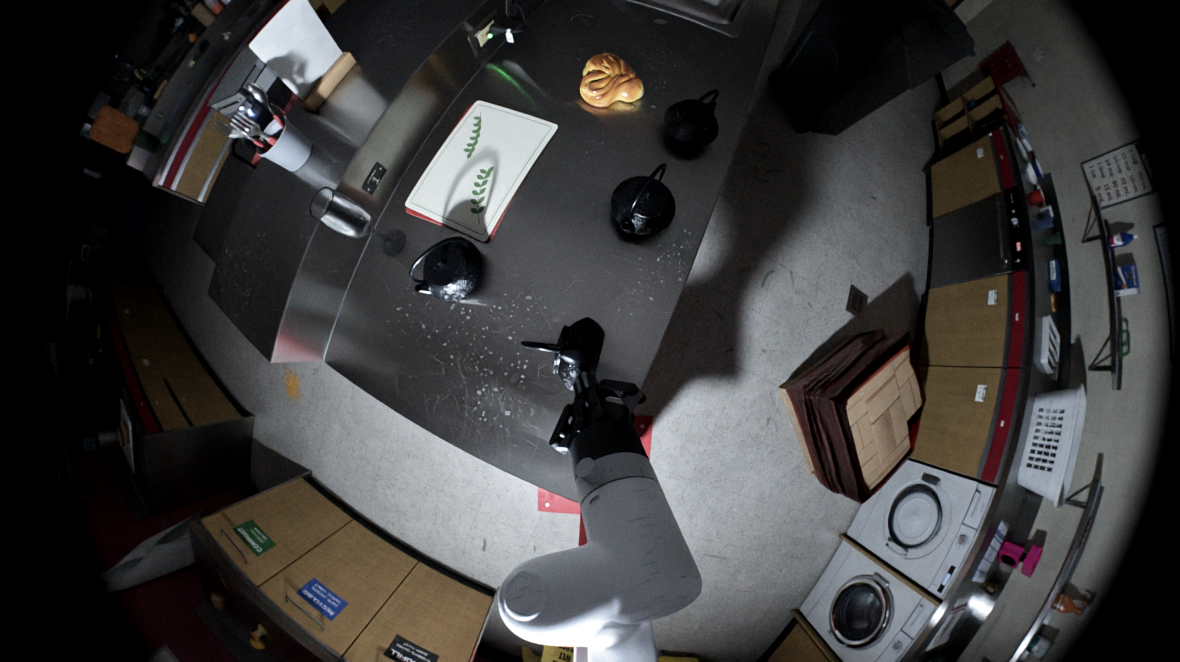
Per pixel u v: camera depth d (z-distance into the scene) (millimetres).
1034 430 569
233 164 543
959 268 1237
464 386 539
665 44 612
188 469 748
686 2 807
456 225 549
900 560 964
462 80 561
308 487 1206
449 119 574
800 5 1765
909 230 1612
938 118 1649
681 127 539
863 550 1206
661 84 600
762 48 629
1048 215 648
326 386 1386
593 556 189
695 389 1471
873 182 1620
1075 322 541
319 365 1392
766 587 1404
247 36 642
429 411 533
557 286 558
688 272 570
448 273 487
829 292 1539
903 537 1025
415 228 555
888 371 1049
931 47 614
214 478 953
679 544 190
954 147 1456
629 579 165
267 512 853
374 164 467
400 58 430
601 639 177
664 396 1463
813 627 1188
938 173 1478
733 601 1392
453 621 977
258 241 393
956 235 1287
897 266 1582
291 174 405
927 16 473
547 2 613
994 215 965
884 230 1595
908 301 1570
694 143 554
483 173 558
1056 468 379
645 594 154
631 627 197
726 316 1502
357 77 424
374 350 535
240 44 634
